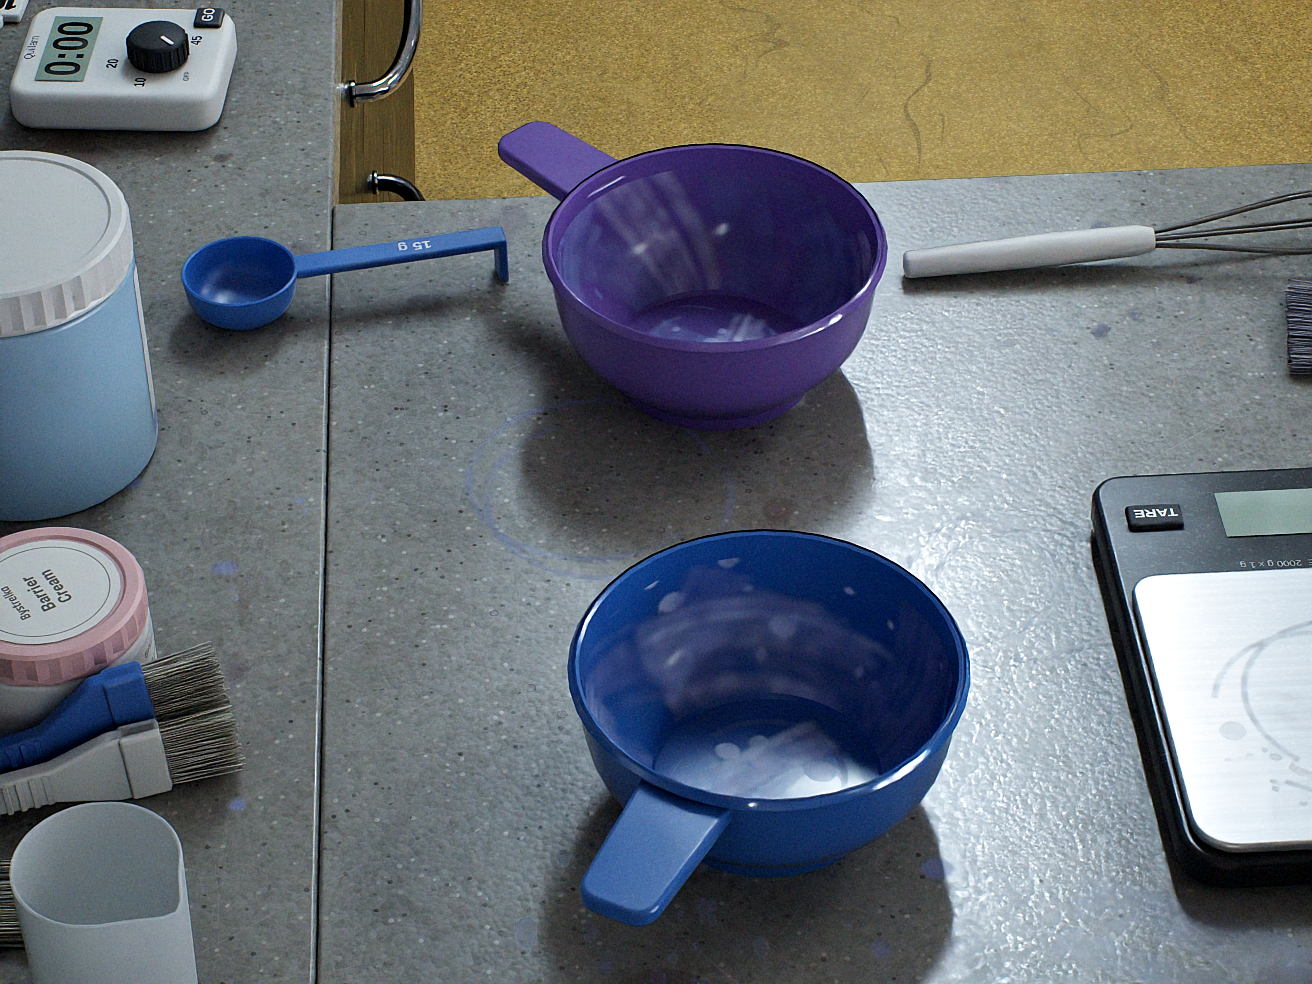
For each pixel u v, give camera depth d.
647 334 1.186
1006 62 3.056
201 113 1.382
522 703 1.127
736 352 1.182
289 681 1.136
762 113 2.995
